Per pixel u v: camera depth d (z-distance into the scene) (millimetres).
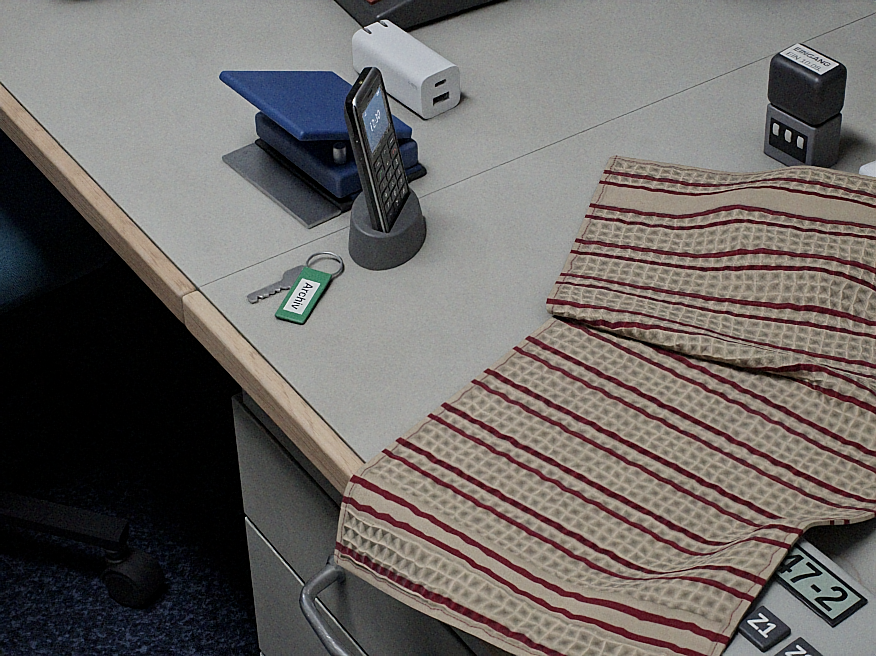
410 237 1599
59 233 2096
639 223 1627
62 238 2095
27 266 2075
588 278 1573
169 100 1776
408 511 1396
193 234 1636
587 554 1364
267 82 1661
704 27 1841
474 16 1864
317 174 1656
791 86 1637
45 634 2341
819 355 1504
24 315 2762
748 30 1836
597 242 1610
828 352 1507
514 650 1306
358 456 1446
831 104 1636
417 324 1547
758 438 1442
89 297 2787
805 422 1452
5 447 2572
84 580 2402
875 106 1744
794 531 1321
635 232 1618
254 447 1626
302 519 1596
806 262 1556
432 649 1475
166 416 2607
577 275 1577
